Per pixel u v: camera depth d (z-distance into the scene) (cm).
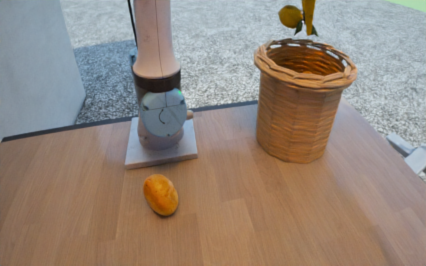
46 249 41.9
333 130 70.0
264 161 60.3
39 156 60.5
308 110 51.2
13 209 47.7
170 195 46.1
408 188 53.8
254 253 43.1
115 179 55.4
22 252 40.8
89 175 56.1
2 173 55.4
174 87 42.3
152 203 45.8
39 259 40.3
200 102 245.5
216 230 46.4
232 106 79.5
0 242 41.5
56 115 184.3
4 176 54.7
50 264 39.9
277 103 53.3
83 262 40.8
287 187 54.3
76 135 67.2
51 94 178.5
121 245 43.6
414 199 51.4
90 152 62.0
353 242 44.4
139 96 43.0
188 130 66.4
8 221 45.4
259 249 43.7
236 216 48.7
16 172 55.9
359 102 250.6
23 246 41.7
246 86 271.6
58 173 56.2
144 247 43.5
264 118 59.4
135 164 57.2
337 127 71.2
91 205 49.9
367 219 48.0
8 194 50.6
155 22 36.5
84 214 48.1
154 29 37.0
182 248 43.6
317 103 50.0
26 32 145.2
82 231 45.3
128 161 57.3
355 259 41.9
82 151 62.2
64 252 41.8
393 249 42.9
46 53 173.7
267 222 47.8
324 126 54.9
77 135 67.2
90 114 228.8
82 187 53.3
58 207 49.0
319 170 58.2
